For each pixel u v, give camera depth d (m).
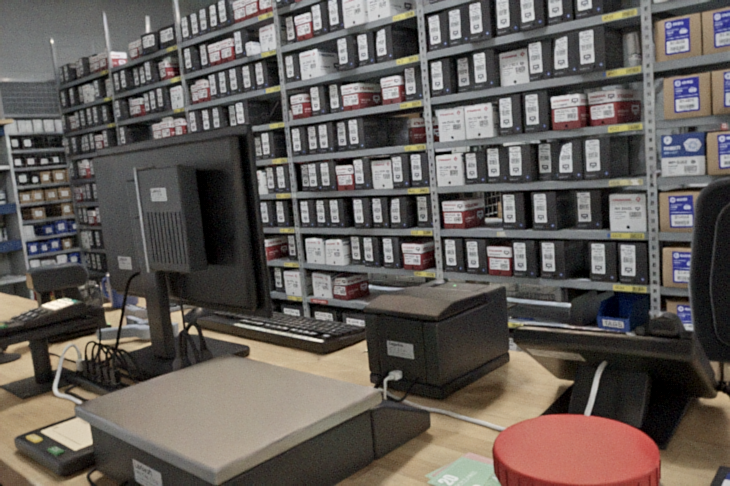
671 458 0.708
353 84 3.758
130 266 1.330
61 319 1.164
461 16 3.195
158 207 1.112
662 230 2.706
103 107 5.880
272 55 4.394
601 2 2.725
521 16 2.968
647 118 2.672
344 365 1.137
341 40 3.726
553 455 0.389
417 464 0.750
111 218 1.354
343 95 3.822
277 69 4.334
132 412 0.733
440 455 0.767
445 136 3.390
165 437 0.655
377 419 0.749
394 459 0.767
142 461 0.692
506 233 3.219
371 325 0.999
